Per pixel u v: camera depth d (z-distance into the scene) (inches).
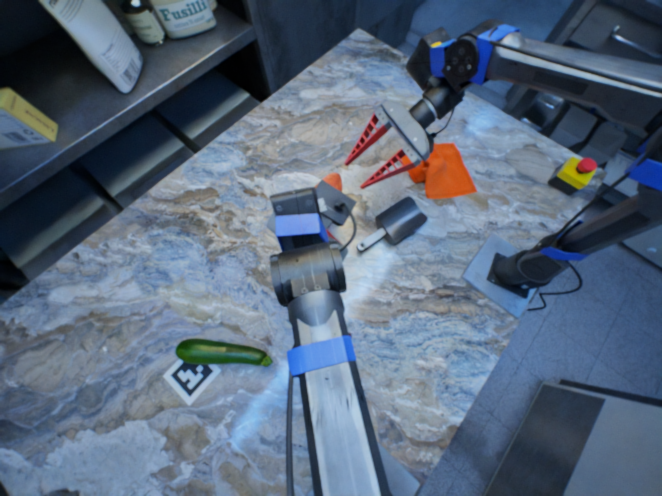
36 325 22.05
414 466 19.38
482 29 13.56
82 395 20.42
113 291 23.14
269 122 29.88
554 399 44.76
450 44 14.37
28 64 28.31
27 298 22.77
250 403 20.50
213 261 24.26
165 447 19.42
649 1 34.15
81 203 35.99
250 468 19.12
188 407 20.31
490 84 76.37
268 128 29.59
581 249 15.83
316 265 9.28
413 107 18.03
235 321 22.53
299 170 27.81
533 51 12.40
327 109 30.72
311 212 11.00
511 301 23.16
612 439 33.68
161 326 22.25
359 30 35.53
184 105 42.23
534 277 19.33
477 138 29.80
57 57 28.76
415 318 22.96
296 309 8.58
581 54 11.61
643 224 12.56
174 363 21.32
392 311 23.11
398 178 27.76
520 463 41.90
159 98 28.31
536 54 11.42
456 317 23.07
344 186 27.28
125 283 23.40
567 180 26.37
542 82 12.40
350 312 23.00
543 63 12.02
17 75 27.75
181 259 24.26
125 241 24.72
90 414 20.01
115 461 19.07
